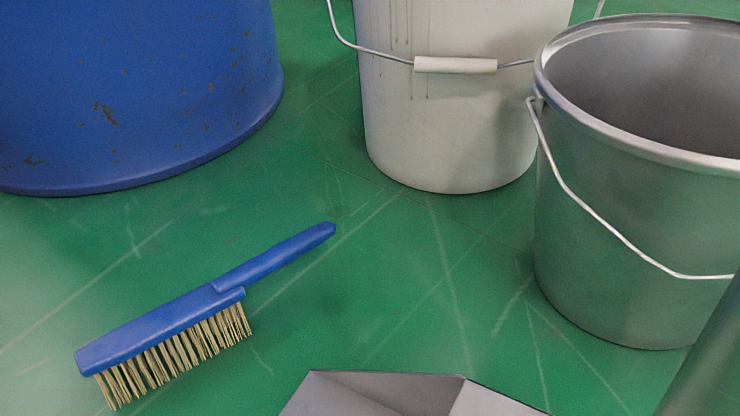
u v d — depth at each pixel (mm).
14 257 683
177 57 719
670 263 446
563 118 430
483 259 651
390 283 627
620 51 577
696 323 507
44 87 669
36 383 542
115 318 602
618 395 510
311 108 944
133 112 723
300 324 587
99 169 755
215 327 554
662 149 375
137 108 723
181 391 530
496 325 576
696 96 583
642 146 381
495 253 658
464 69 593
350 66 1065
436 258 655
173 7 685
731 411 121
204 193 770
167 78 724
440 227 698
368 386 500
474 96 641
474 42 595
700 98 582
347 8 1307
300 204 744
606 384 519
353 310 599
